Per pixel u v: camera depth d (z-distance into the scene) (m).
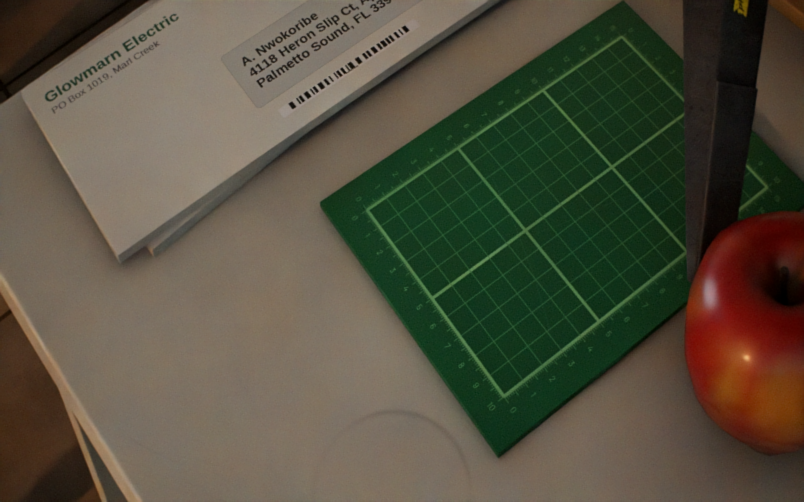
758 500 0.464
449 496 0.474
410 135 0.574
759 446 0.456
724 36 0.472
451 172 0.556
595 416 0.489
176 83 0.586
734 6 0.471
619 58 0.589
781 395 0.430
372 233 0.540
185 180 0.554
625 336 0.504
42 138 0.587
